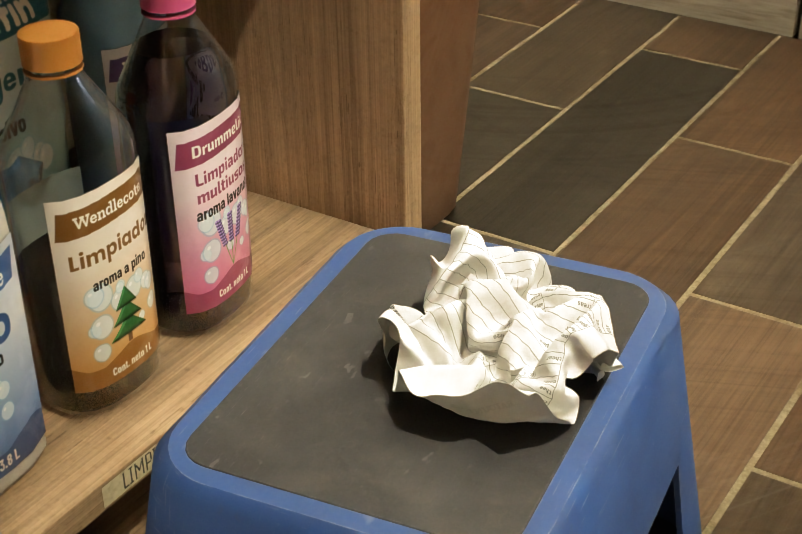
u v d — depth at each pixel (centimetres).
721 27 181.3
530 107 162.0
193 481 73.2
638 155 151.4
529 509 70.8
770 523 102.0
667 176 147.2
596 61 172.8
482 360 78.4
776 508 103.4
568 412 76.6
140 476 95.1
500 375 79.3
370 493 72.0
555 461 73.9
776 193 143.8
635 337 83.6
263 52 116.8
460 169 149.3
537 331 79.6
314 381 80.3
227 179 102.0
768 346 120.9
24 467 91.8
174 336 105.8
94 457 93.9
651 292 87.8
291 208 122.2
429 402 78.4
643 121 158.4
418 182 116.7
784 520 102.3
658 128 156.9
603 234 137.4
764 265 132.1
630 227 138.4
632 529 80.5
